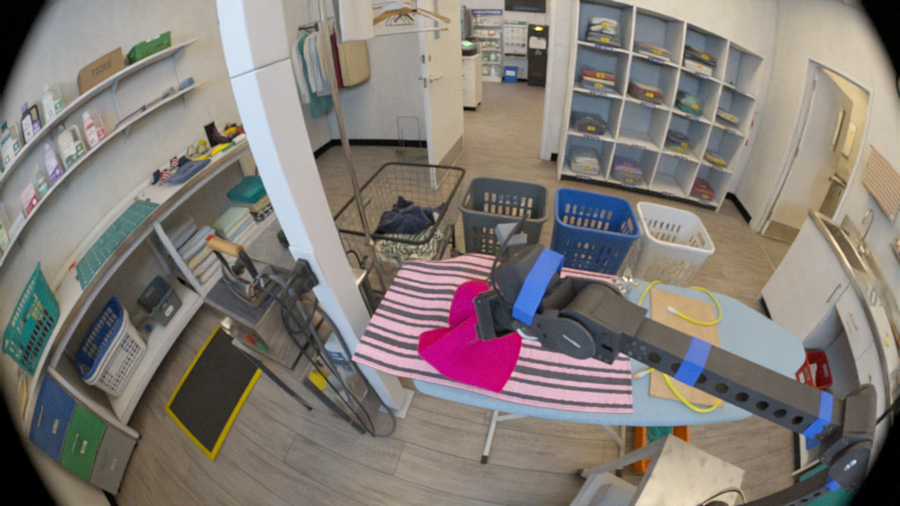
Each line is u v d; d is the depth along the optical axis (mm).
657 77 2120
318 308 723
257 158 441
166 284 1414
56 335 374
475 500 924
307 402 1082
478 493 948
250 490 846
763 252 1861
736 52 1537
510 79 6414
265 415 1174
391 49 2720
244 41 294
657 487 402
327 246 614
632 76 2217
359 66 2683
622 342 260
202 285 1591
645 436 920
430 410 1257
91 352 790
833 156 1062
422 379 519
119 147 1064
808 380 700
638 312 255
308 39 2345
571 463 1007
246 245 1906
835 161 1068
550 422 1173
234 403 1188
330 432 1152
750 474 633
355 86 3107
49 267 526
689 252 1167
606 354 265
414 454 1093
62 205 631
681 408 409
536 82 6103
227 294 666
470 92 4276
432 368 536
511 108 4677
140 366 1040
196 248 1507
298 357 776
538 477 980
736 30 1393
